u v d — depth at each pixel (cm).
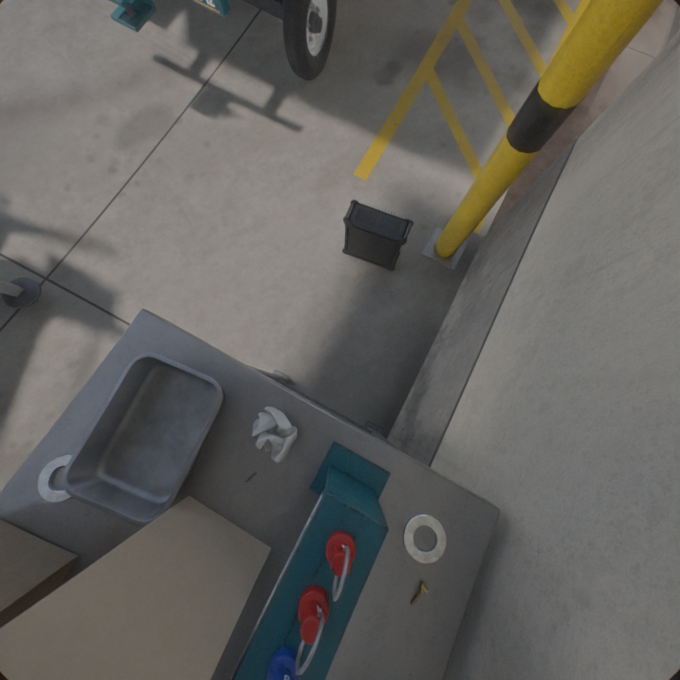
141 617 22.5
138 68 161.8
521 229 93.1
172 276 137.1
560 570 29.4
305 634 22.4
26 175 147.0
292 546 36.3
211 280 136.9
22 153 149.5
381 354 130.5
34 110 154.9
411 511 37.3
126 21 127.0
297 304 134.9
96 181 147.1
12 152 149.5
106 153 150.5
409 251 141.3
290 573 25.8
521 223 96.4
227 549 32.4
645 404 29.6
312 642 22.3
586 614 25.8
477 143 155.1
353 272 138.6
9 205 143.4
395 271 139.0
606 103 160.7
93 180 147.2
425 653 34.3
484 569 38.3
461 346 91.1
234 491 37.5
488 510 37.4
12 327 131.0
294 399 40.1
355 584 25.7
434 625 34.8
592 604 25.7
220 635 24.3
